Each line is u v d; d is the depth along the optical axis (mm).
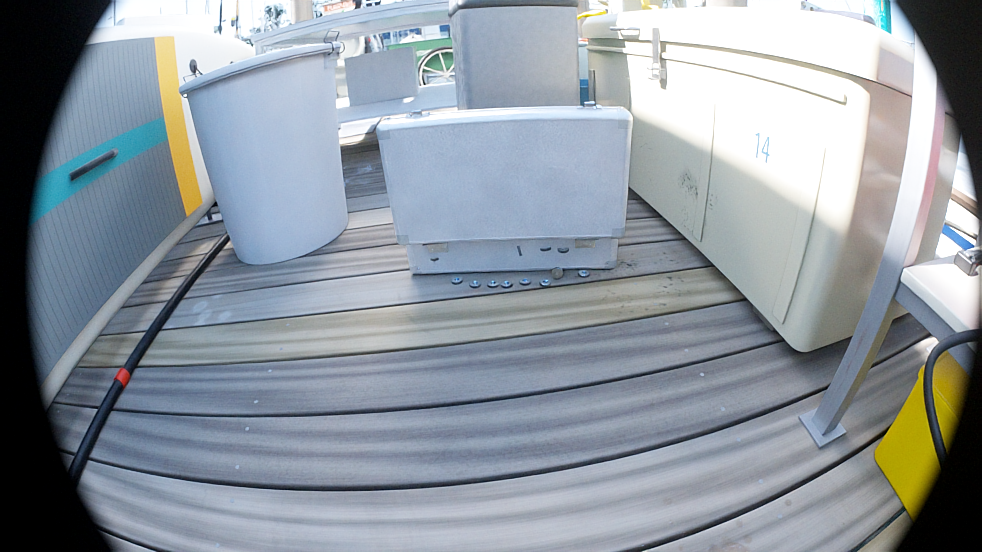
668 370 679
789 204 590
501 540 437
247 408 620
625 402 616
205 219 1461
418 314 843
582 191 792
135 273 834
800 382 592
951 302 262
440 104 1781
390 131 731
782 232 620
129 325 834
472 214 828
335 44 953
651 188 1137
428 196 808
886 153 421
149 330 769
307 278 991
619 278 925
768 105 589
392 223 1250
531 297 874
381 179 1631
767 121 603
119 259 750
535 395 645
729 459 496
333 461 539
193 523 408
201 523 411
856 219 472
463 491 501
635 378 657
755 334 716
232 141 864
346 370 708
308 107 945
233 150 878
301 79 893
